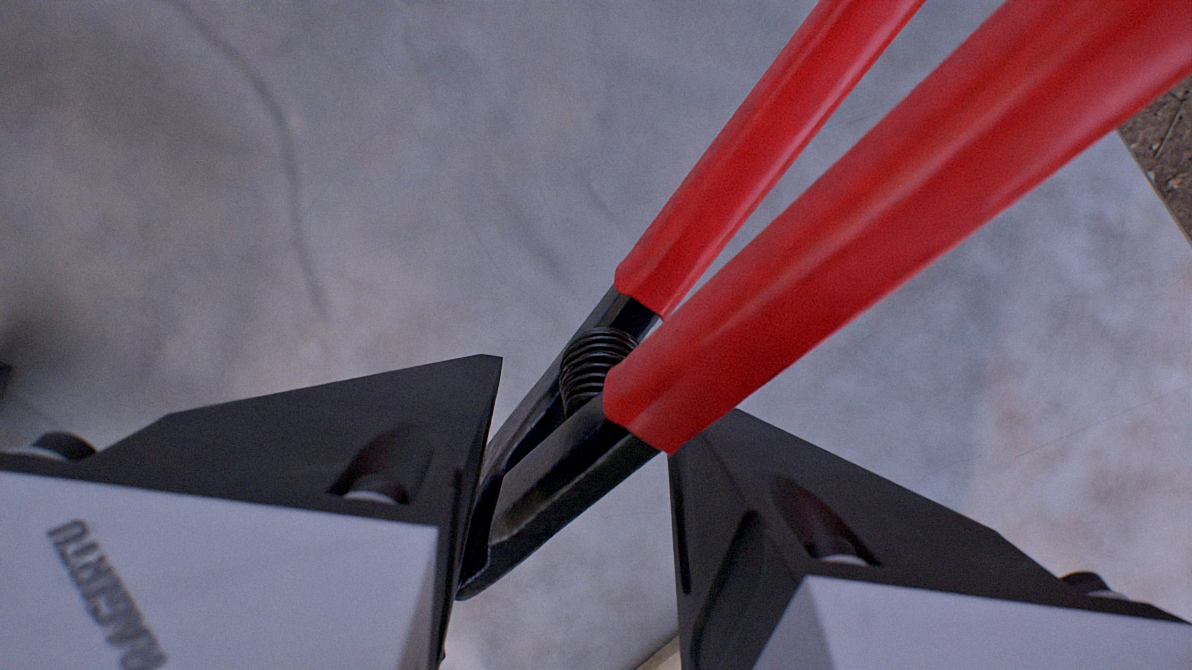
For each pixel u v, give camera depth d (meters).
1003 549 0.071
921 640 0.051
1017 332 0.209
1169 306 0.207
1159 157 1.021
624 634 0.225
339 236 0.210
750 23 0.199
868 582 0.058
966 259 0.206
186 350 0.216
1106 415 0.212
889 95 0.200
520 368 0.214
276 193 0.208
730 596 0.073
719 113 0.202
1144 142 1.019
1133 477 0.214
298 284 0.212
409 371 0.097
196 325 0.214
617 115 0.203
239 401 0.073
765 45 0.199
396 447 0.072
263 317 0.214
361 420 0.074
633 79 0.201
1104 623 0.056
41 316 0.215
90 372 0.217
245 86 0.204
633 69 0.201
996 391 0.211
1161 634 0.056
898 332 0.210
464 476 0.070
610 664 0.226
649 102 0.202
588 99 0.203
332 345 0.214
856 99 0.201
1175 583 0.218
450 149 0.205
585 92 0.202
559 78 0.202
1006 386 0.211
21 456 0.054
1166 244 0.204
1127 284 0.206
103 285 0.213
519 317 0.212
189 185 0.209
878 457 0.215
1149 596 0.219
